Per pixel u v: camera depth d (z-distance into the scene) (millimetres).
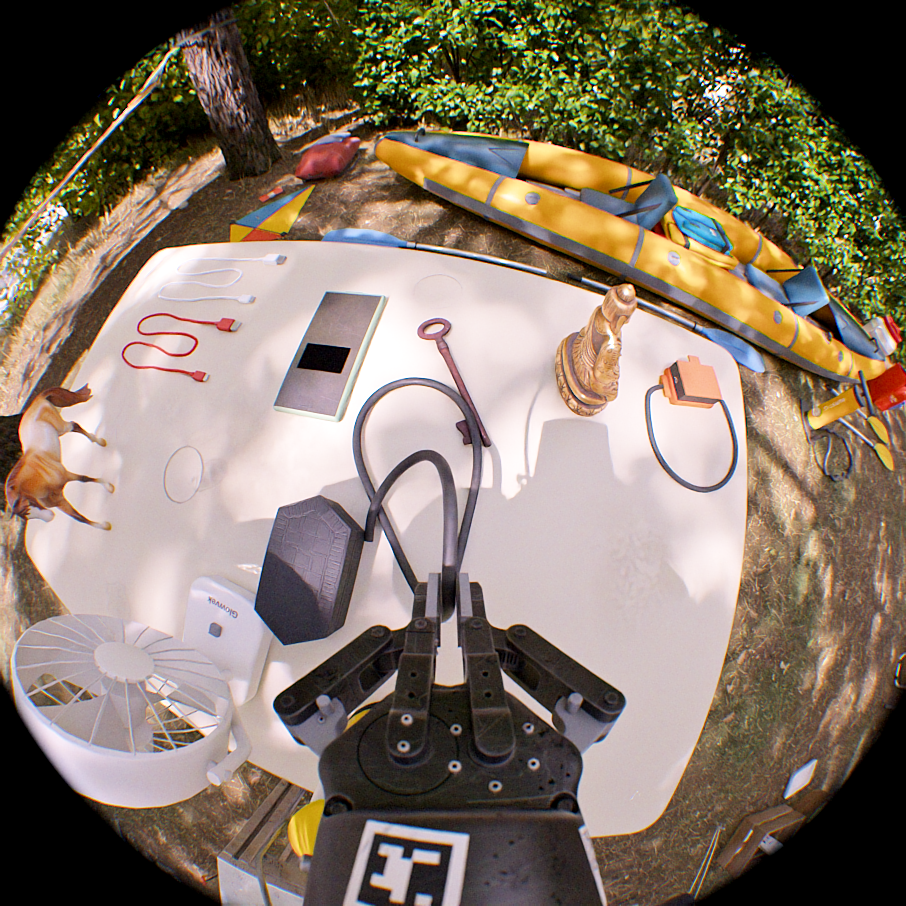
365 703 220
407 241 1248
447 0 662
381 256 351
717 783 643
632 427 293
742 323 1061
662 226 1223
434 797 60
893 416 1197
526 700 224
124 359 309
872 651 713
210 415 289
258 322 322
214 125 1109
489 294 334
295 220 1369
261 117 1271
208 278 349
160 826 471
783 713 708
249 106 1112
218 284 344
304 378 289
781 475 1019
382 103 1477
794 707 707
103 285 1331
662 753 200
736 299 1006
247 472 273
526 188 1058
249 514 262
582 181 1311
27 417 152
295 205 1406
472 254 1232
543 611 246
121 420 286
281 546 214
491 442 286
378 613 243
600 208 1221
